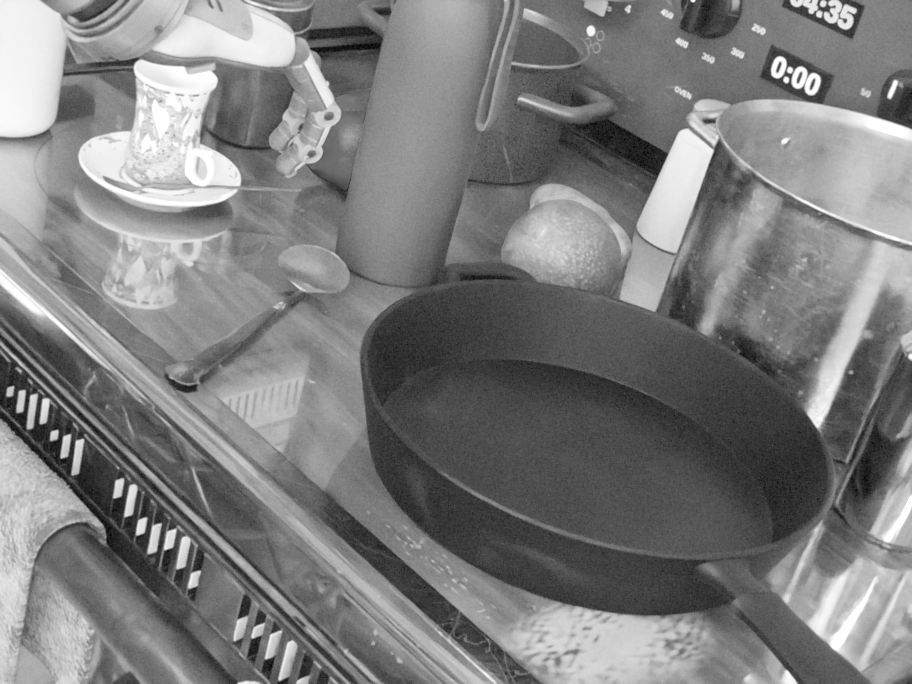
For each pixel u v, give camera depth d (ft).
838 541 2.701
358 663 2.243
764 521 2.662
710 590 2.348
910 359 2.585
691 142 3.572
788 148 3.339
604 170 4.037
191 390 2.598
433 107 2.942
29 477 2.579
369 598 2.244
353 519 2.388
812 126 3.324
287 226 3.271
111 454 2.697
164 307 2.841
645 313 2.952
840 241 2.750
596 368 2.981
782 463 2.731
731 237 2.914
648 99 4.084
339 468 2.519
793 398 2.774
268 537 2.369
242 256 3.098
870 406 2.709
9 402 2.947
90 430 2.739
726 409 2.875
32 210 3.049
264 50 2.369
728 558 2.274
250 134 3.564
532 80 3.631
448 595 2.296
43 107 3.303
